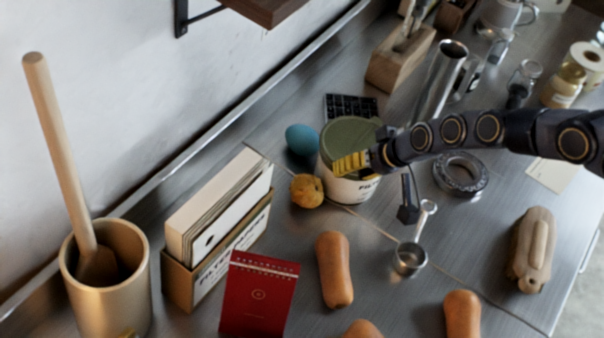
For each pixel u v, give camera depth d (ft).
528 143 2.222
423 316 3.292
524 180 4.045
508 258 3.588
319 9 4.177
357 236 3.565
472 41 4.958
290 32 3.965
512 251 3.589
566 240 3.769
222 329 3.058
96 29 2.372
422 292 3.387
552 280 3.563
